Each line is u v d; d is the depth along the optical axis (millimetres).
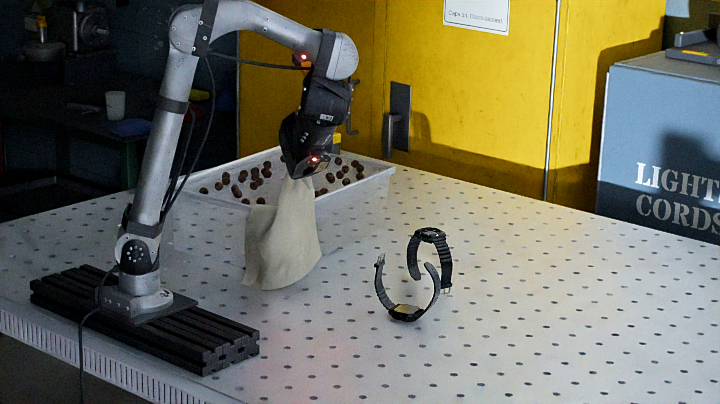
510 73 3173
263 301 2250
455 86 3294
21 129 5556
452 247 2547
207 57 4666
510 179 3238
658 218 3004
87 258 2429
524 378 1982
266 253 2261
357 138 3558
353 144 3572
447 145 3351
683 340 2137
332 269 2408
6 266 2378
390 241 2566
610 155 3056
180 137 4859
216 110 4397
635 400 1920
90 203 2746
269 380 1951
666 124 2941
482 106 3250
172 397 1941
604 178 3080
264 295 2276
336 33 2006
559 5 3032
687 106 2897
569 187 3244
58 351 2112
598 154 3315
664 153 2960
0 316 2209
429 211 2756
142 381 1987
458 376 1982
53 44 4634
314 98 2003
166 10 4764
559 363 2037
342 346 2077
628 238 2623
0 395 3806
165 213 2122
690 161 2920
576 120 3199
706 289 2362
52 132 5407
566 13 3074
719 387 1970
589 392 1941
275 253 2254
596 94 3243
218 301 2244
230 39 4566
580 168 3264
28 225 2599
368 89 3494
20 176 5636
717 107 2849
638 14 3310
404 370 1998
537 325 2181
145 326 2030
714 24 3219
